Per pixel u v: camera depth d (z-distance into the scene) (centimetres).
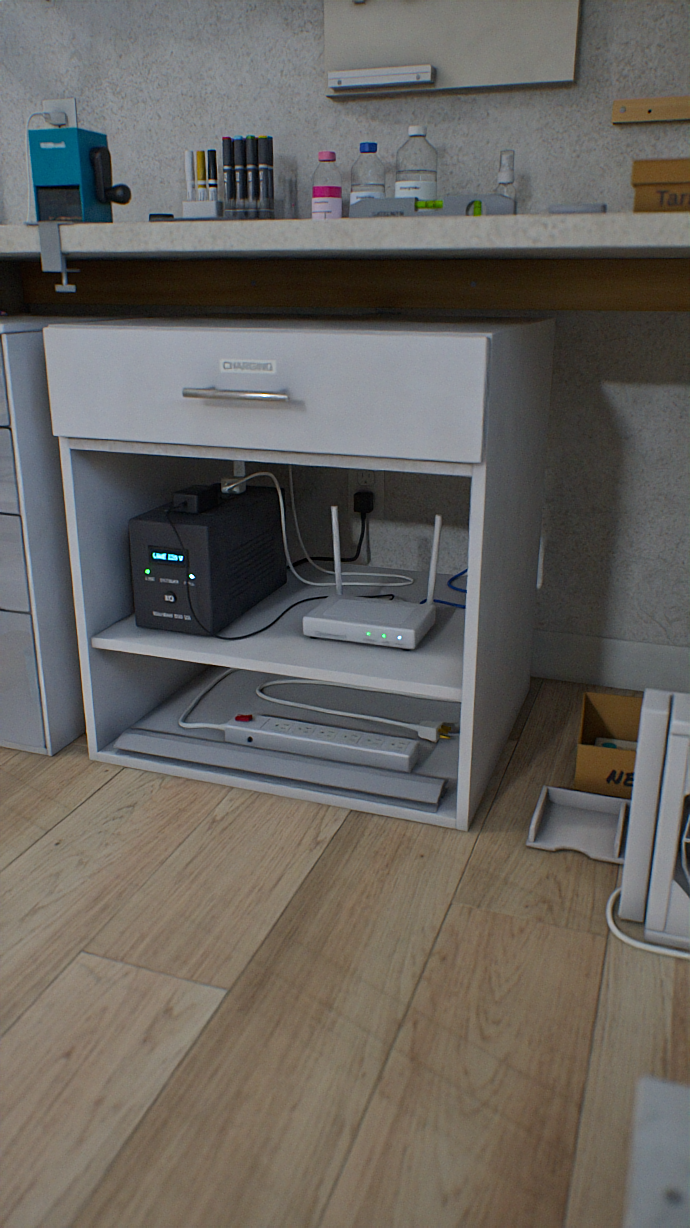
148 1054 91.6
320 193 154.5
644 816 105.5
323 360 113.4
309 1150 81.5
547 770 144.5
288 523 186.8
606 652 172.2
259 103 164.1
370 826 129.8
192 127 169.3
